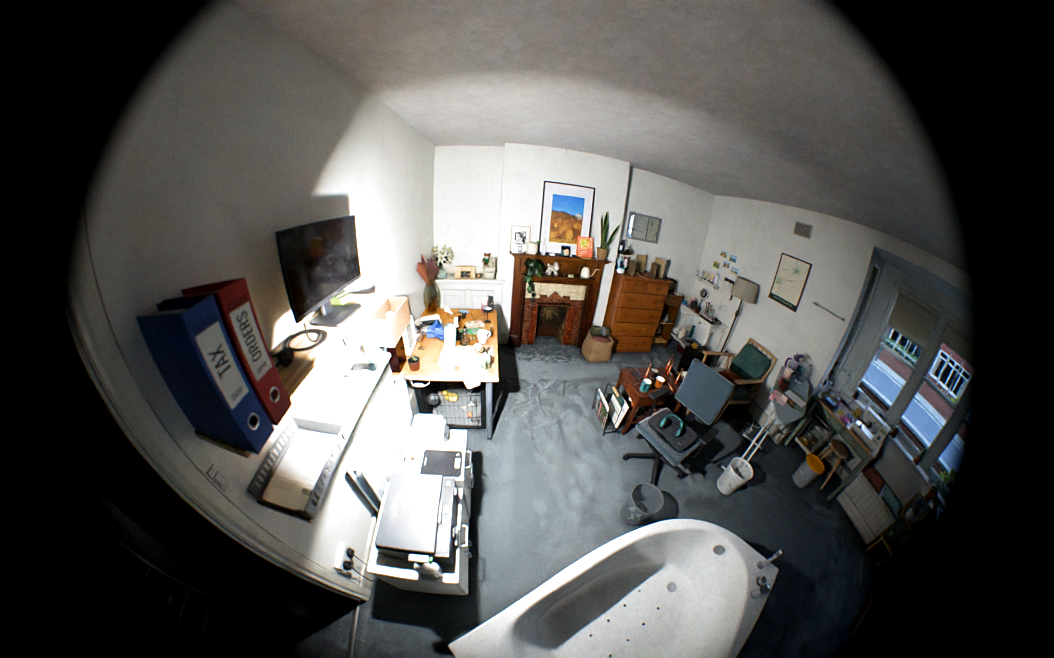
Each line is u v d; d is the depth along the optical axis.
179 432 0.242
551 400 2.678
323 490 0.563
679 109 0.920
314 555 0.632
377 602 0.875
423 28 0.473
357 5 0.267
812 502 1.205
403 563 0.800
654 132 1.388
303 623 0.571
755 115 0.634
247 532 0.357
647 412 2.280
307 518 0.478
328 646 0.516
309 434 0.733
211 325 0.240
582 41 0.559
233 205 0.392
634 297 3.221
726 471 1.608
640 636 0.695
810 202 1.283
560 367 3.223
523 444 2.149
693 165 1.903
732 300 2.887
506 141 2.336
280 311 0.680
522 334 3.585
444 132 1.955
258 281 0.557
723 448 2.039
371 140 1.118
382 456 1.242
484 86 1.031
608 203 2.812
